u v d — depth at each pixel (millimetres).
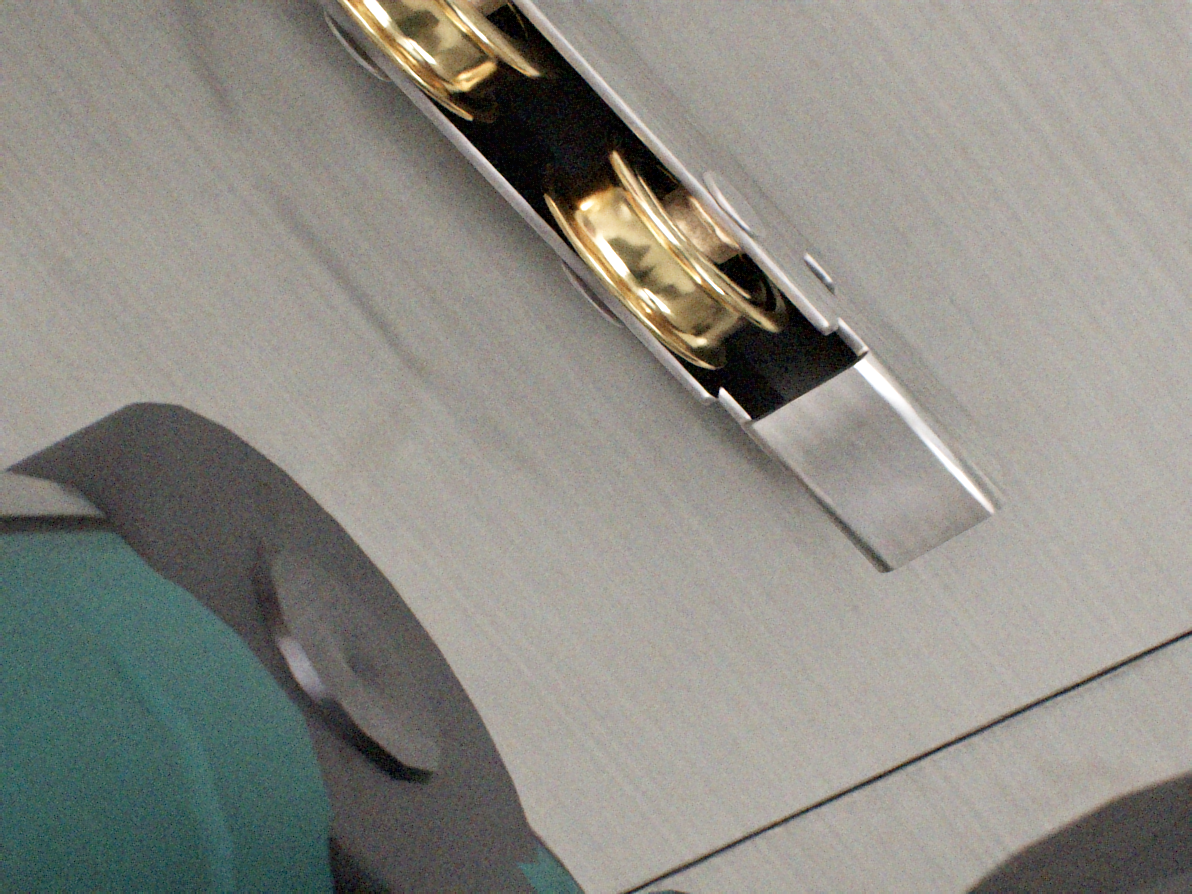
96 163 333
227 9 325
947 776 357
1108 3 319
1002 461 340
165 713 75
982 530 344
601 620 351
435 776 94
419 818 90
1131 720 352
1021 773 356
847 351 336
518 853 97
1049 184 327
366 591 101
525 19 307
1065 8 319
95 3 326
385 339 339
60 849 66
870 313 330
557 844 364
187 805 73
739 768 358
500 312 337
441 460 345
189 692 77
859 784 358
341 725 89
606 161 303
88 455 89
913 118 325
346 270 336
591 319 337
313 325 339
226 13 325
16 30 328
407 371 340
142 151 332
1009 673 351
